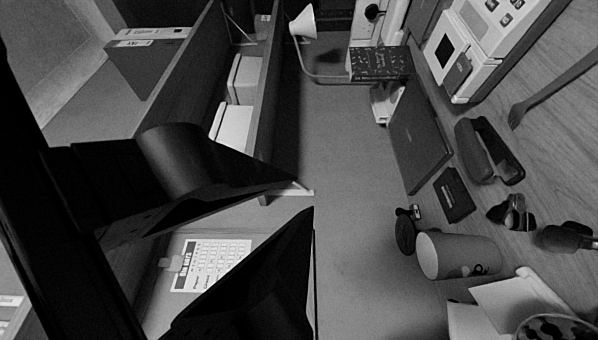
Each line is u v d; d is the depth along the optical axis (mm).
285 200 754
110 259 515
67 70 1169
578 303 273
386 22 725
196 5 2602
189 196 57
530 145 332
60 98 1102
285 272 73
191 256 647
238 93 756
